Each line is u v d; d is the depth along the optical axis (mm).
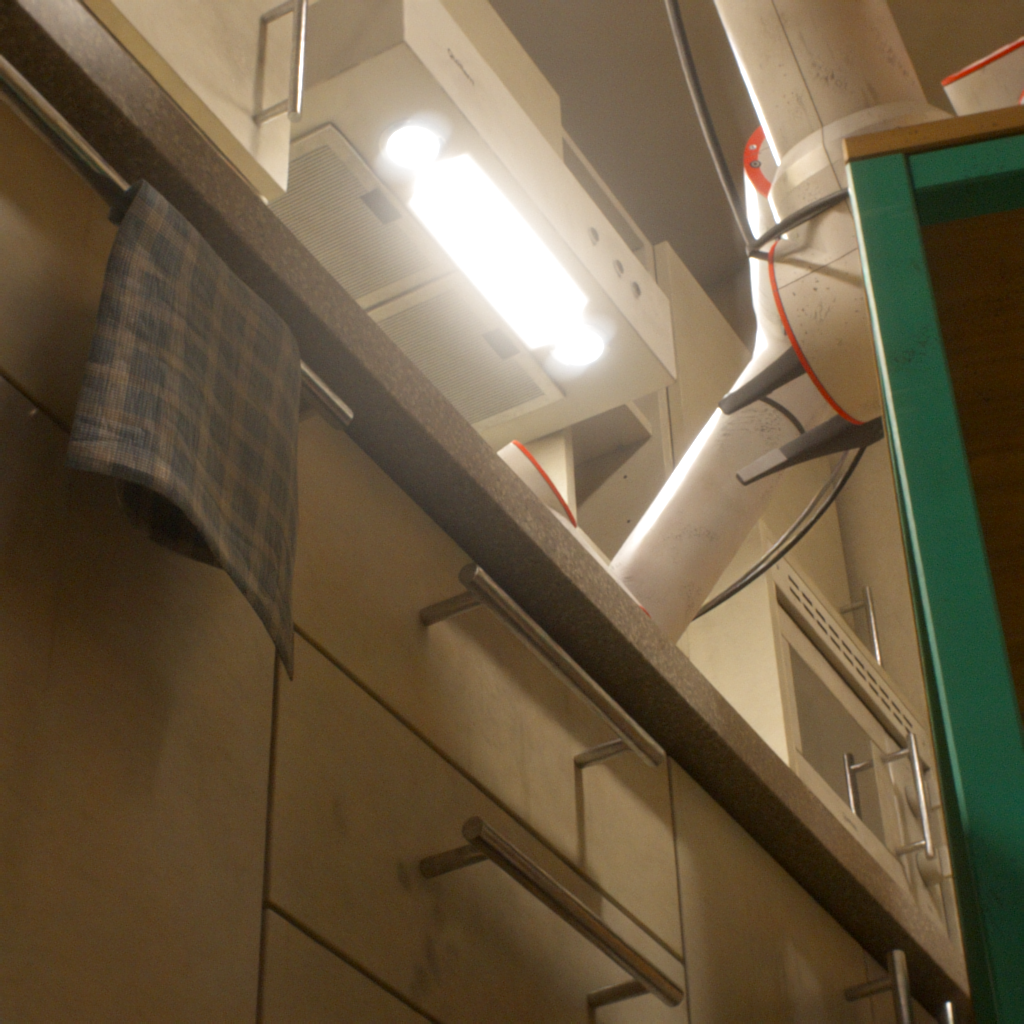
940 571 796
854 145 941
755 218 1683
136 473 774
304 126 1879
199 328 858
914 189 919
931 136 933
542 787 1159
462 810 1068
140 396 804
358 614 1043
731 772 1364
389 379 1087
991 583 789
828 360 1207
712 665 2274
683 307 2640
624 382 2142
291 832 922
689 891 1290
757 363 1768
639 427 2462
